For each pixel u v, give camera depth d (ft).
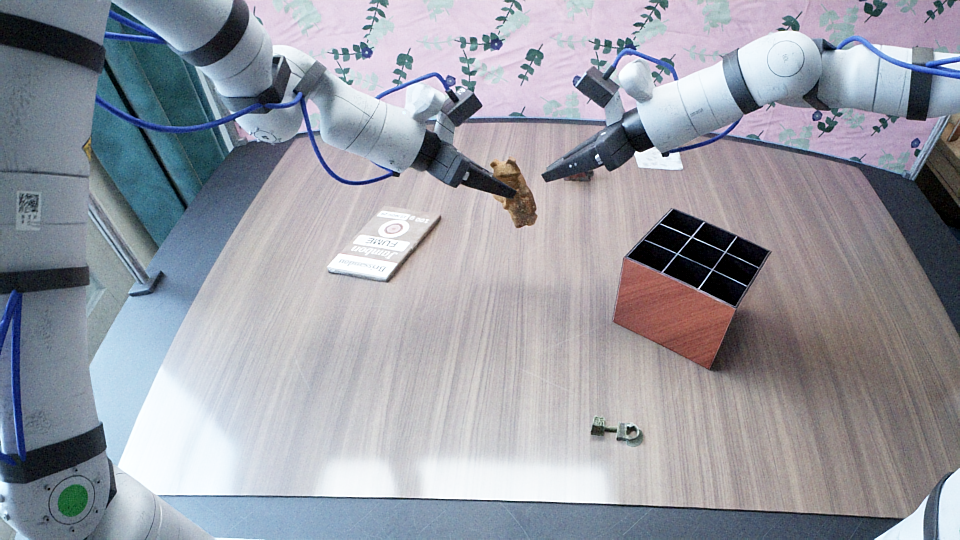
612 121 1.621
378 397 2.268
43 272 0.701
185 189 3.298
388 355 2.368
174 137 2.874
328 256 2.688
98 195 3.117
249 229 2.845
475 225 2.783
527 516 2.057
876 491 2.121
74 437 0.926
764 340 2.453
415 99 1.538
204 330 2.475
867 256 2.828
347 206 2.900
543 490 2.090
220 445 2.173
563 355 2.370
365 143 1.539
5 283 0.647
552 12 2.631
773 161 3.269
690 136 1.556
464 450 2.159
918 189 3.346
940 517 1.174
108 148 2.755
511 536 2.024
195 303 2.570
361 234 2.706
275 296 2.561
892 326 2.564
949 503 1.145
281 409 2.247
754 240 2.804
